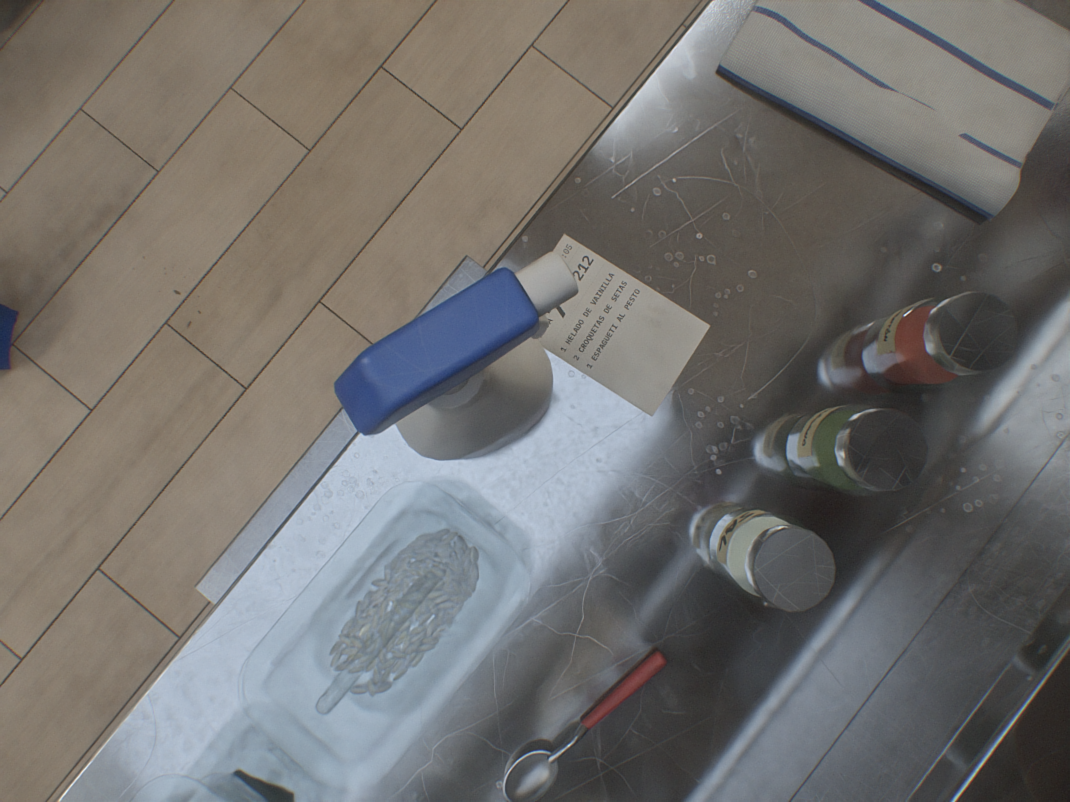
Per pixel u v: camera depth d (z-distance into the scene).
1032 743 0.382
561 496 0.519
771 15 0.528
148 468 1.407
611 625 0.512
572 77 1.451
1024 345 0.522
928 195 0.530
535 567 0.516
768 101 0.537
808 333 0.524
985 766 0.382
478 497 0.519
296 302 1.426
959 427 0.518
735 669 0.509
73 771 1.370
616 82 1.447
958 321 0.428
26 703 1.379
